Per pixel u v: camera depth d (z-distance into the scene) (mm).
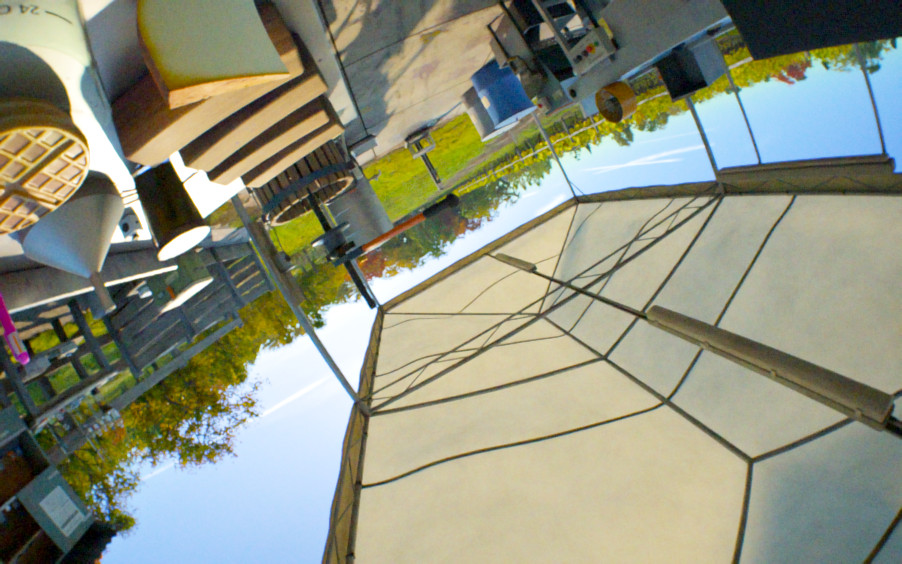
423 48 2370
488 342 3409
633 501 1194
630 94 1617
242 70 204
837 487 652
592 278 3611
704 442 1456
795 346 1280
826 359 1088
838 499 605
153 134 244
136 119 236
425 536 1275
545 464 1576
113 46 173
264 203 1148
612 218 4095
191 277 2311
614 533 1055
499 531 1208
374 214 3107
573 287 2541
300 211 1409
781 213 1870
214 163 385
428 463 1758
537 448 1719
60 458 1694
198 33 179
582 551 1013
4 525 870
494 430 1985
